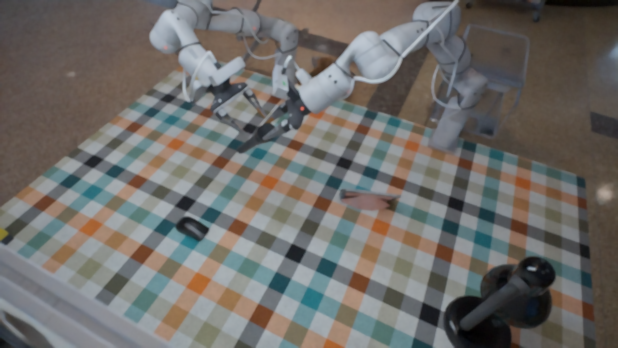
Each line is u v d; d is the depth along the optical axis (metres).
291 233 1.182
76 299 0.345
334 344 0.963
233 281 1.068
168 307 1.013
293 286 1.064
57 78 3.124
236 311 1.011
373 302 1.040
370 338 0.975
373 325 0.998
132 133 1.465
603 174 2.585
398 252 1.149
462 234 1.200
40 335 0.385
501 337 0.950
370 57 0.717
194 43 0.846
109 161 1.362
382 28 3.887
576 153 2.717
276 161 1.389
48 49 3.416
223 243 1.150
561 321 1.022
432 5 0.894
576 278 1.109
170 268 1.089
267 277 1.080
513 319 0.849
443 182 1.346
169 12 0.832
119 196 1.257
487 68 2.062
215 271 1.087
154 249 1.129
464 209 1.268
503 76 2.014
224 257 1.118
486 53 2.169
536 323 0.842
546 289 0.781
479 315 0.863
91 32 3.643
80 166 1.341
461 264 1.128
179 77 1.726
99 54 3.387
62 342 0.433
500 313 0.866
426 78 3.299
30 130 2.694
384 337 0.978
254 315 1.006
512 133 2.842
